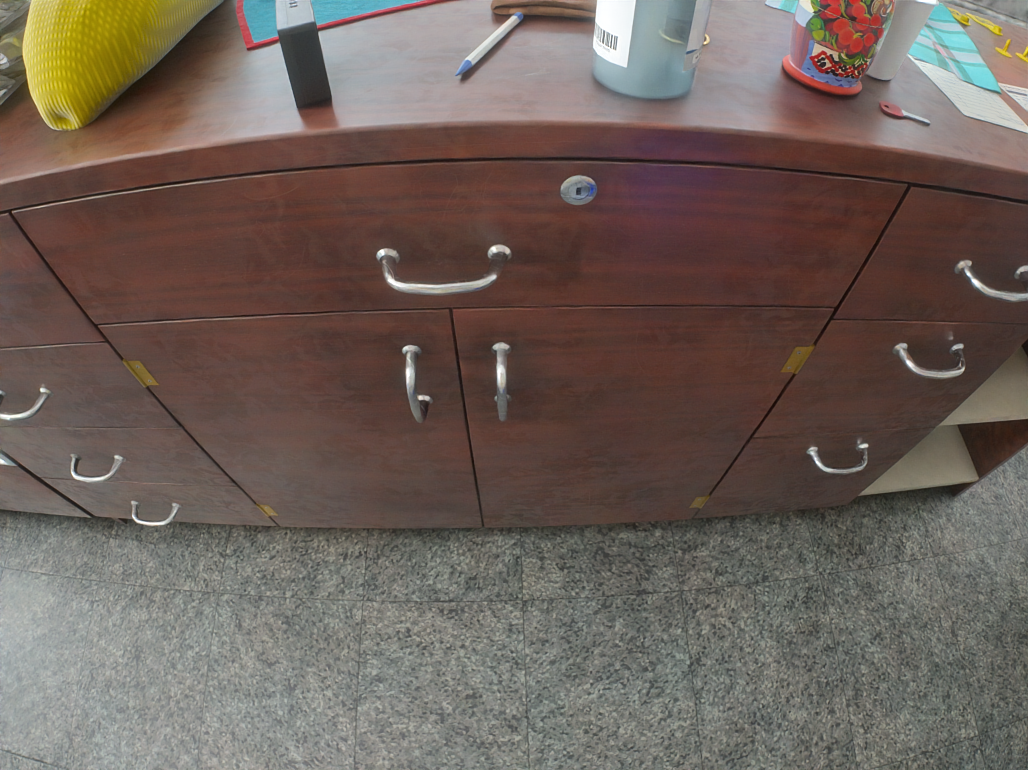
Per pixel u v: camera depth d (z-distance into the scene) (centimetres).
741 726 91.6
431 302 52.7
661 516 103.8
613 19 35.5
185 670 93.3
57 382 60.1
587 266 49.7
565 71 42.1
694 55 37.4
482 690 95.6
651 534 113.8
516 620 103.4
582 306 54.4
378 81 40.8
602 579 108.3
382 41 45.6
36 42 34.2
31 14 33.9
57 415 66.7
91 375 59.3
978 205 43.1
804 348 60.9
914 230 46.0
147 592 101.4
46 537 105.7
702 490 94.3
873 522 115.0
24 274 44.5
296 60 35.2
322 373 61.3
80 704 86.2
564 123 37.5
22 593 97.5
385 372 61.7
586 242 47.3
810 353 61.5
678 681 96.9
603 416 71.6
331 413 68.5
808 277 51.4
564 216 44.8
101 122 39.4
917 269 50.4
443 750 89.1
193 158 37.0
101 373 59.1
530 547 111.9
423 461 80.2
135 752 82.7
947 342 61.0
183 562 105.9
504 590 106.7
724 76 43.1
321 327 54.8
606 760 88.7
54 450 75.6
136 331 53.3
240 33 48.7
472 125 37.3
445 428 72.5
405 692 94.8
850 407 73.2
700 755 88.8
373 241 46.0
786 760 87.5
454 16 49.1
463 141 38.3
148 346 55.5
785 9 55.6
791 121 39.4
